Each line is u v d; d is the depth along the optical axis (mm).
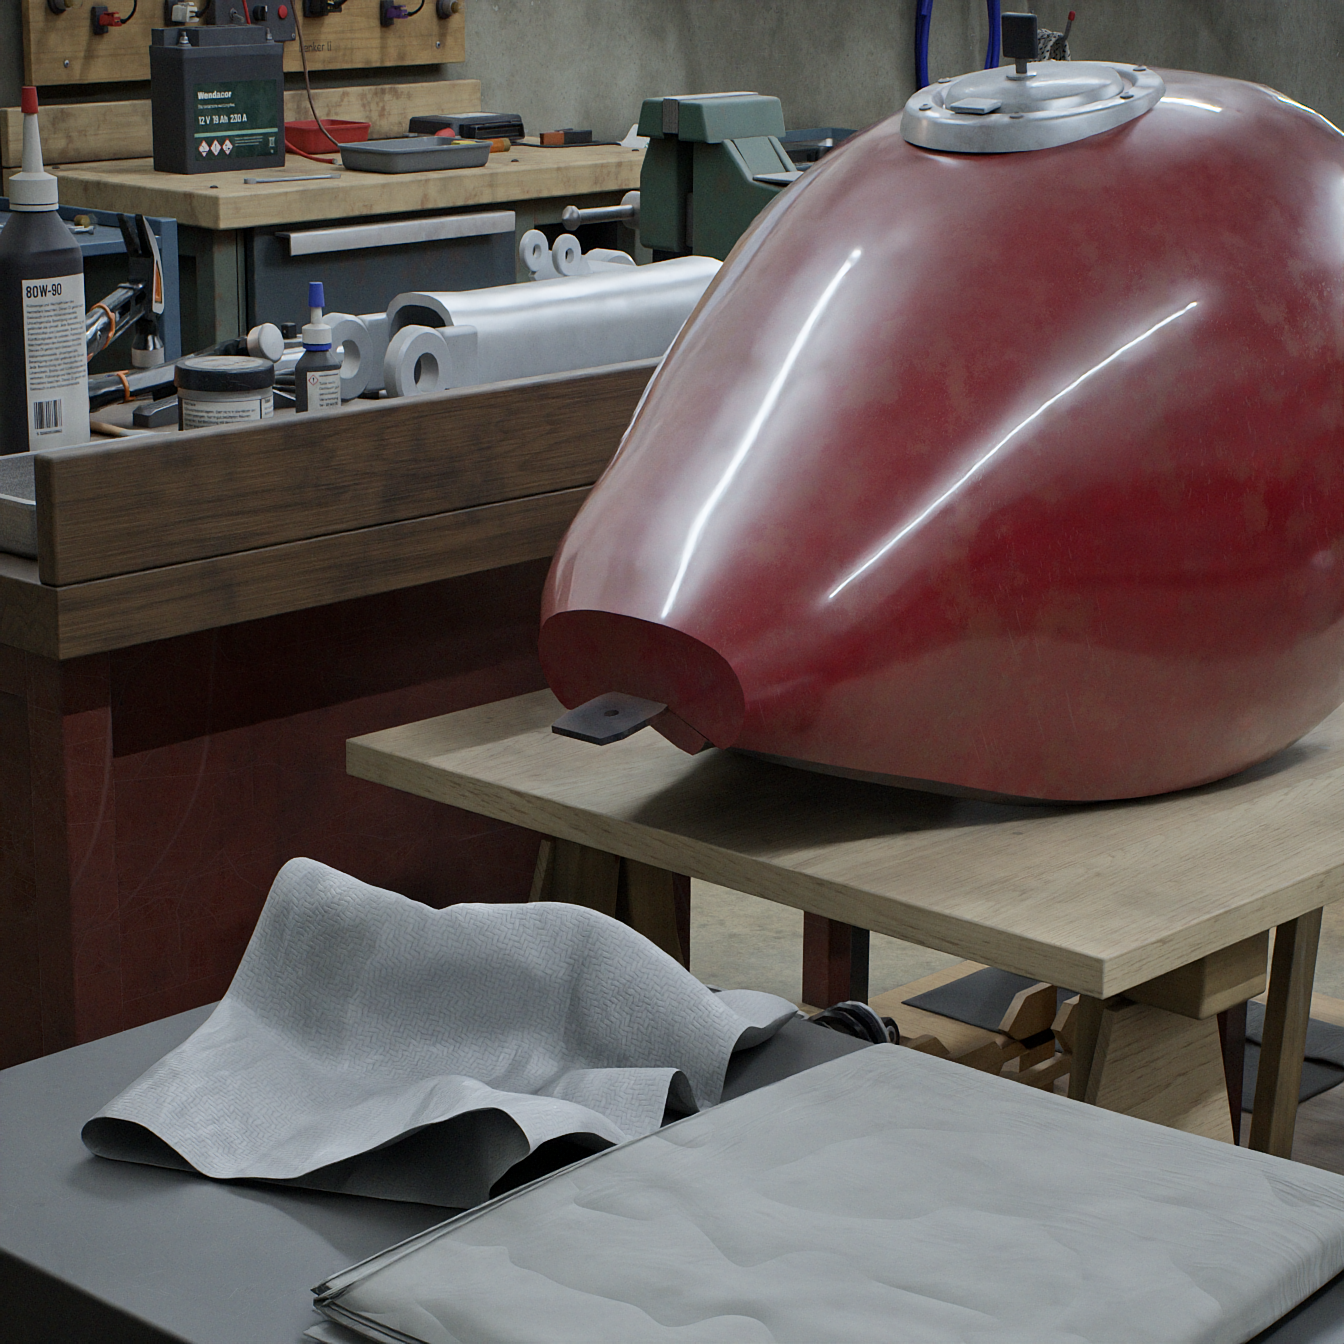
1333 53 6966
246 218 4199
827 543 1818
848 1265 1361
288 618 2217
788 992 4257
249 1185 1501
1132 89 2000
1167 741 1954
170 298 4137
